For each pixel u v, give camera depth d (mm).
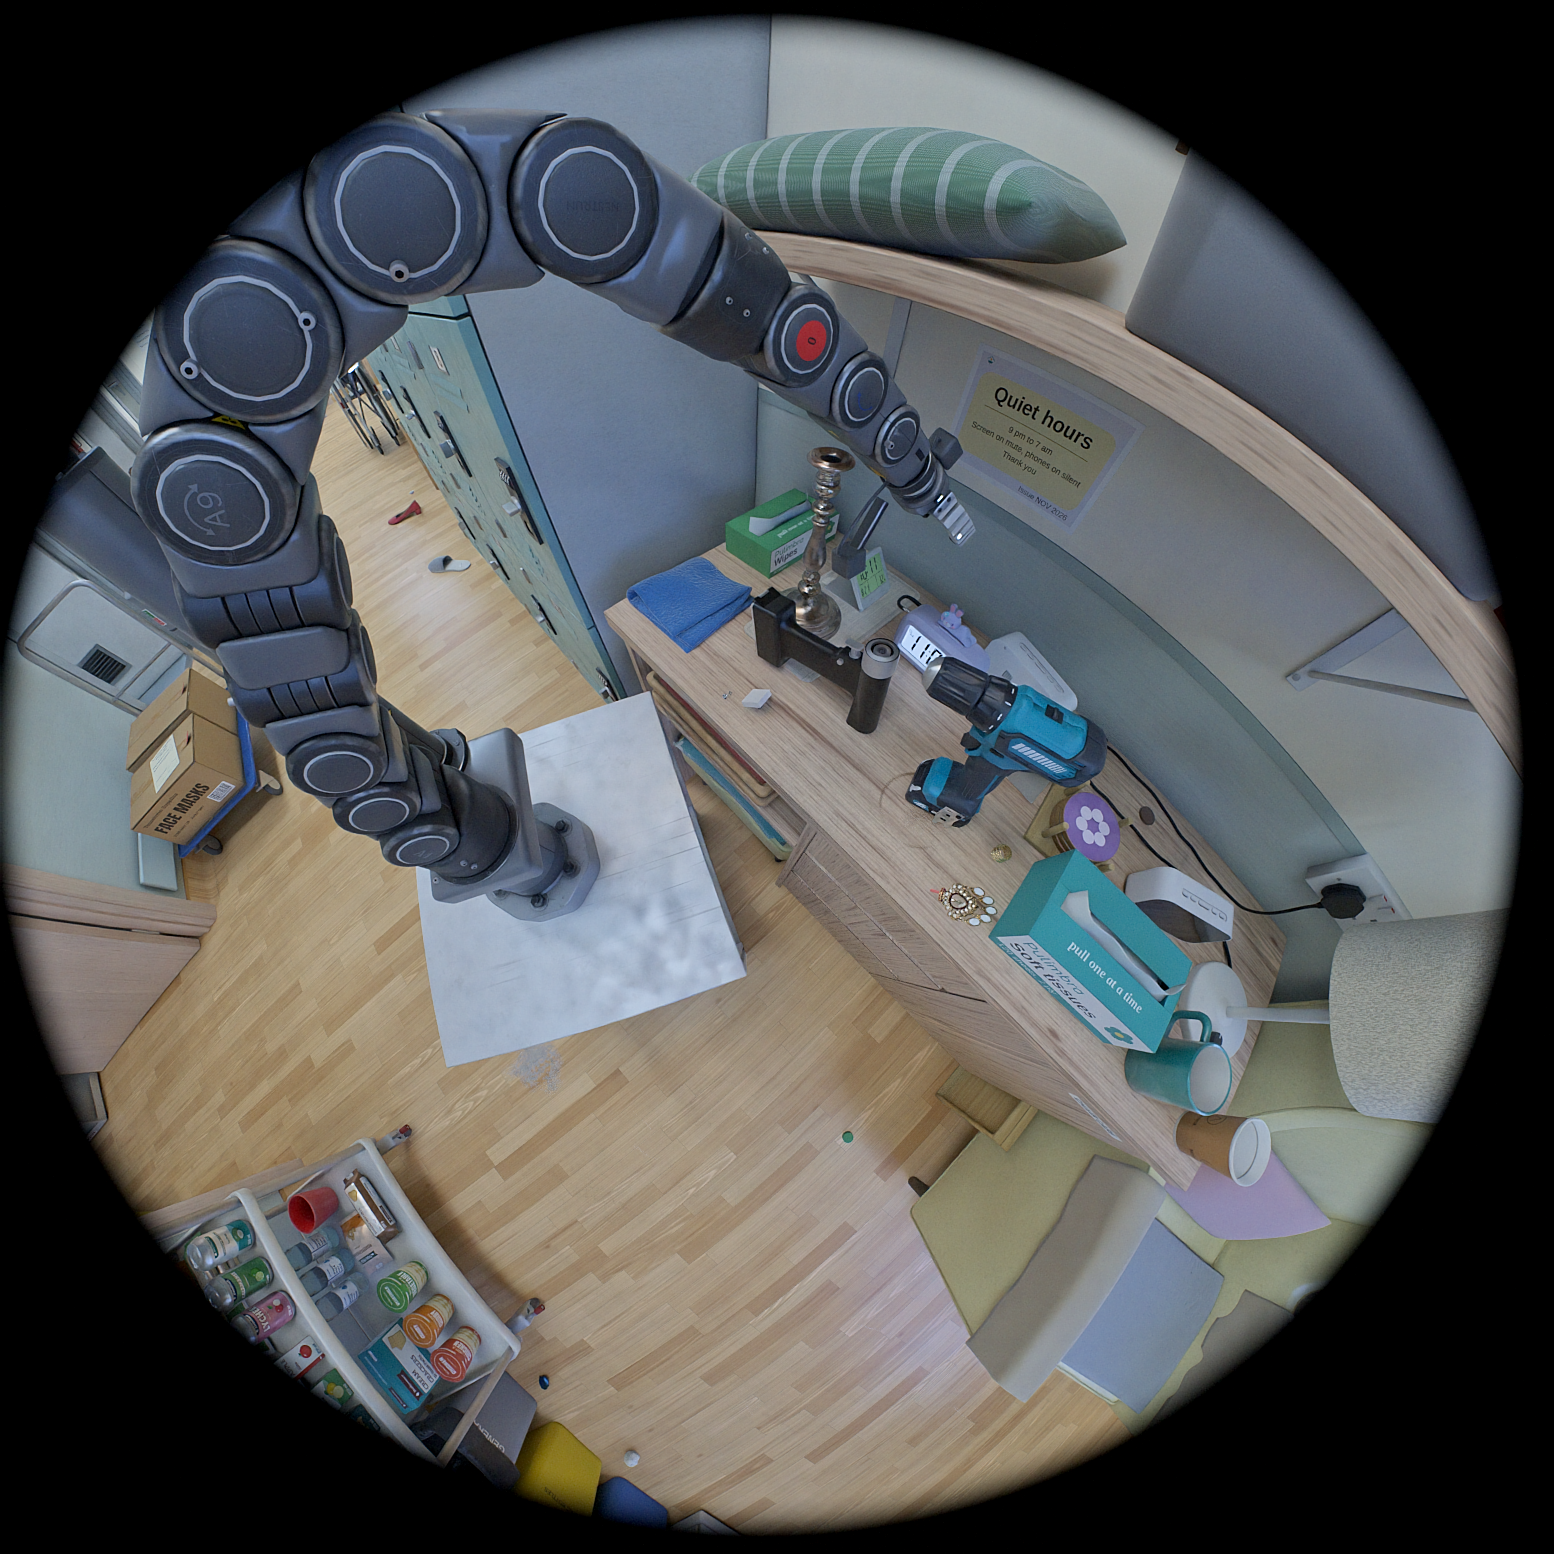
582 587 667
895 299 347
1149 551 352
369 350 77
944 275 163
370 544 1813
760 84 198
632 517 631
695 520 731
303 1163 737
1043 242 147
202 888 1003
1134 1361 327
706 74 175
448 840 296
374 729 199
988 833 481
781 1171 875
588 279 91
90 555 85
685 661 566
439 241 60
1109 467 328
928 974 607
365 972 1005
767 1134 914
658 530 690
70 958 515
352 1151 648
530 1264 723
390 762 222
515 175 56
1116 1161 464
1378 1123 195
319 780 184
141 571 109
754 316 126
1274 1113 318
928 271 166
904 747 523
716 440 617
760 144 159
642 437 529
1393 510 89
